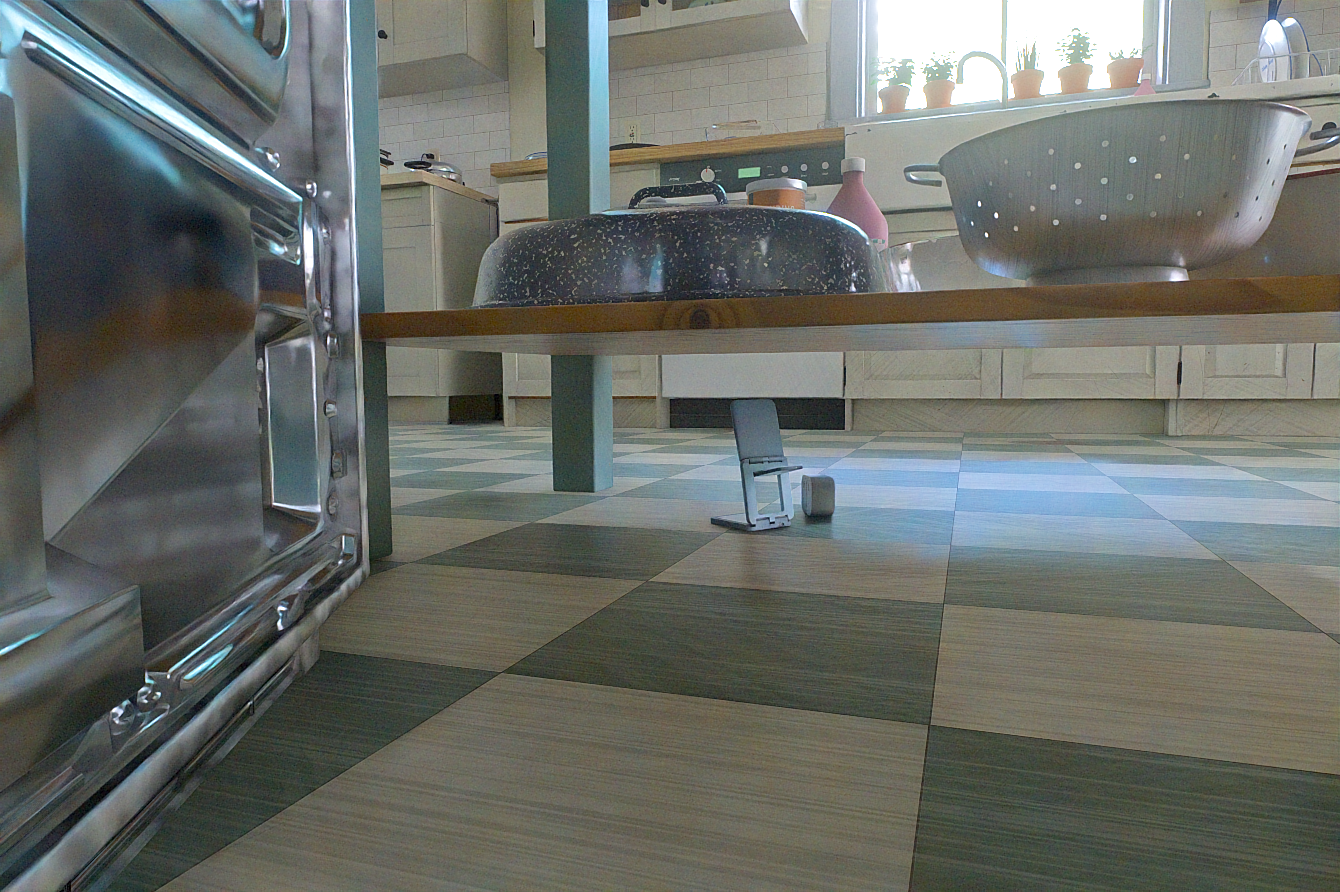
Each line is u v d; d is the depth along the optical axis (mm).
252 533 379
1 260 183
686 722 408
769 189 1066
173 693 278
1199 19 2737
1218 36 2734
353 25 741
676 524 967
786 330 649
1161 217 582
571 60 1202
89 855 221
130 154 277
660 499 1171
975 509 1061
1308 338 857
